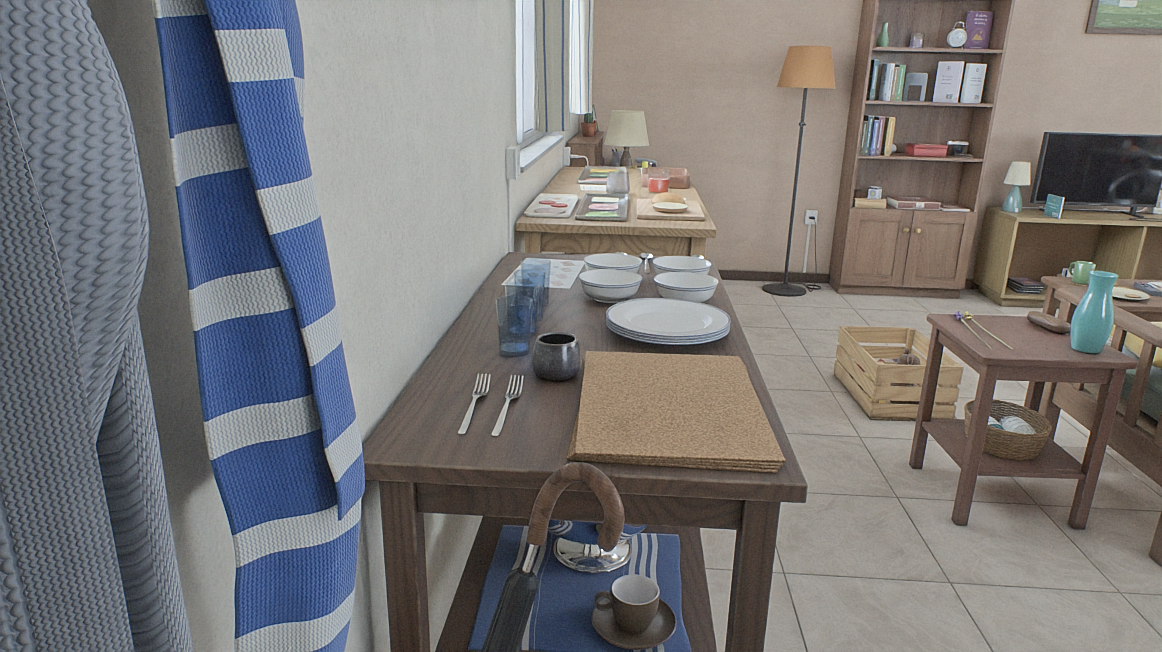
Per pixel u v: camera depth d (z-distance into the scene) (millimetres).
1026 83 4741
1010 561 2198
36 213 258
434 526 1535
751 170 5009
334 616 658
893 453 2826
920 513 2433
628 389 1232
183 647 406
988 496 2544
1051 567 2175
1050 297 3668
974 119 4764
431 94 1380
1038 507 2484
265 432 580
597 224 2372
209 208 530
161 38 461
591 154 4055
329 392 593
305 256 561
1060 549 2261
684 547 1502
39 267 262
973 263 5103
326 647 657
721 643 1850
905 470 2703
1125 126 4781
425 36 1325
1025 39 4665
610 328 1514
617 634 1249
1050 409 2816
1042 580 2116
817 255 5153
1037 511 2460
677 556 1471
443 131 1478
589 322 1617
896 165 4914
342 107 964
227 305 547
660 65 4845
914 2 4616
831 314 4509
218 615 714
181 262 632
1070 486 2621
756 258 5185
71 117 295
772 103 4873
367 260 1079
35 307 264
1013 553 2236
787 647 1842
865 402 3152
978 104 4527
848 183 4790
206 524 687
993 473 2319
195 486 667
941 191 4945
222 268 541
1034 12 4617
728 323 1512
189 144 514
